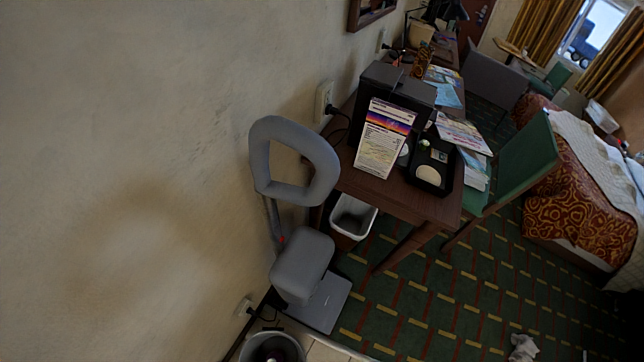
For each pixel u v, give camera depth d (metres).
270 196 0.346
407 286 1.128
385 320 1.020
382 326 1.001
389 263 0.952
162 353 0.351
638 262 0.615
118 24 0.119
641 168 0.959
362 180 0.615
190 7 0.170
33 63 0.074
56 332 0.129
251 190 0.473
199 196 0.323
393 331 0.984
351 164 0.648
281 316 1.020
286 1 0.290
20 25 0.056
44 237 0.117
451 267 1.188
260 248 0.673
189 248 0.344
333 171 0.238
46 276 0.120
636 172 0.984
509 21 2.244
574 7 1.359
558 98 2.361
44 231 0.116
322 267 0.570
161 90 0.193
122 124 0.168
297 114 0.518
